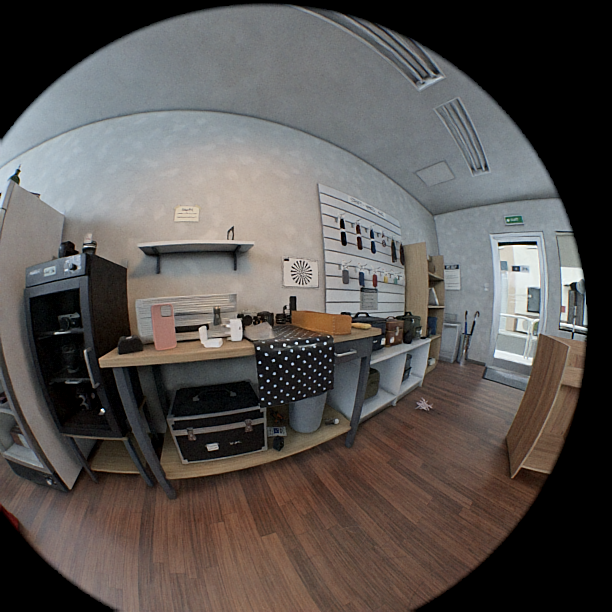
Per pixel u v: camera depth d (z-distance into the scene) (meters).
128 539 0.273
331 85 0.482
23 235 0.281
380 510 0.452
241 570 0.264
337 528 0.426
